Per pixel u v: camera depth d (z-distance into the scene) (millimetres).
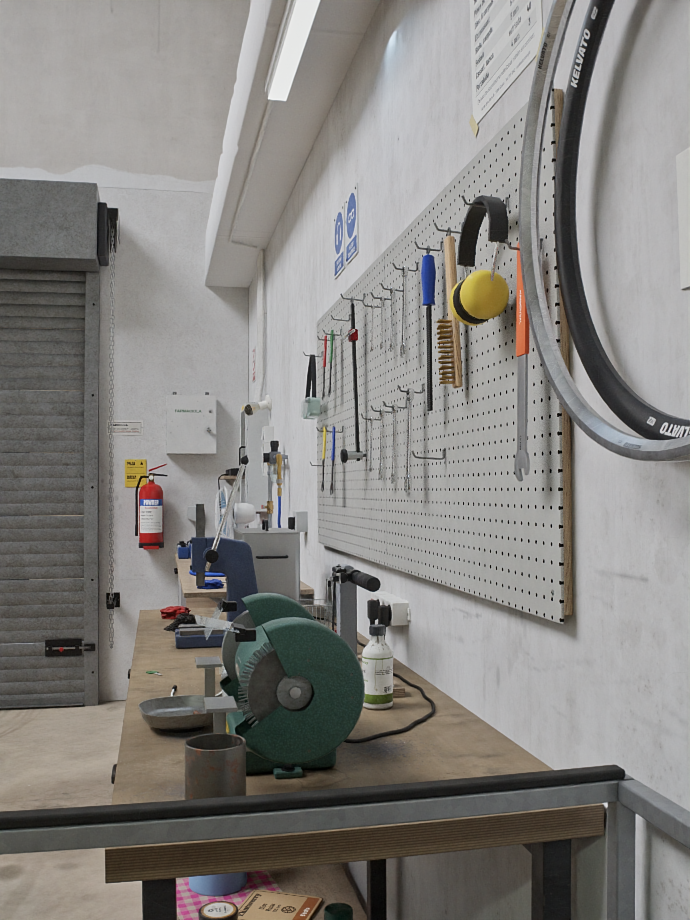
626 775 999
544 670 1277
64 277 5234
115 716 4872
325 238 2965
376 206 2270
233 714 1345
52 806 3459
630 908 980
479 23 1526
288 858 1004
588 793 973
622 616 1061
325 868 2510
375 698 1577
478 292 1277
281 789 1161
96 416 5177
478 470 1479
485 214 1445
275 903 2270
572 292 1094
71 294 5240
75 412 5202
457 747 1346
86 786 3703
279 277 4092
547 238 1214
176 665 1991
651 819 910
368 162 2356
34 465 5138
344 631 1942
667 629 965
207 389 5420
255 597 1429
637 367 1029
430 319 1642
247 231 4290
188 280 5418
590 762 1136
